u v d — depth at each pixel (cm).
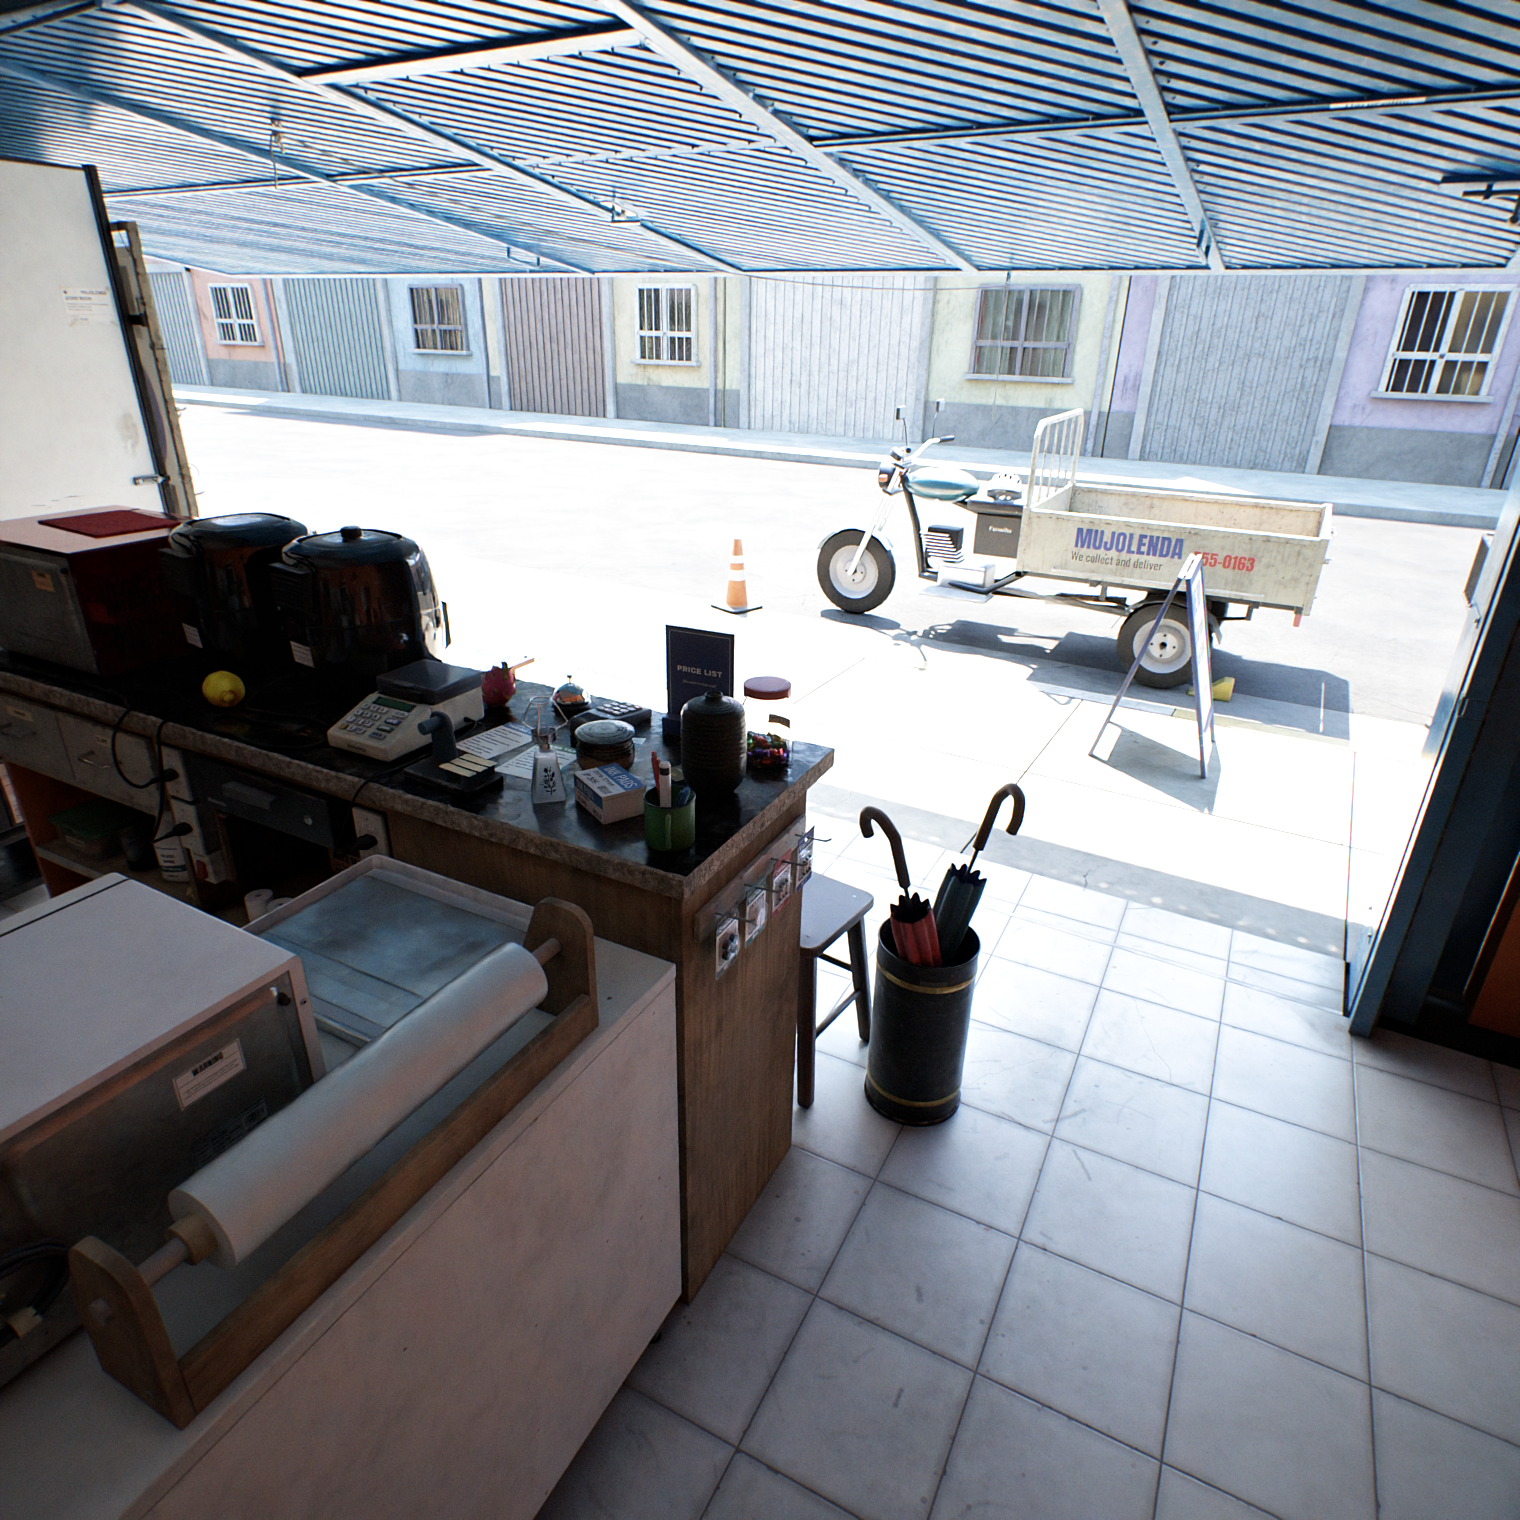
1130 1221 206.4
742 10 178.4
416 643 205.0
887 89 208.8
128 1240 93.9
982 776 408.1
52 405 323.0
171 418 350.7
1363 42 166.8
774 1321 184.3
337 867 238.1
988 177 257.4
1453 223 255.7
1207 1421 168.9
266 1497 93.4
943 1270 194.9
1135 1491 158.5
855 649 561.4
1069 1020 265.7
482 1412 125.3
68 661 216.1
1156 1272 195.3
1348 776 414.9
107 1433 84.5
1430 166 220.5
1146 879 334.4
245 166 324.0
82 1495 80.1
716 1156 183.0
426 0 188.2
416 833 172.8
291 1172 91.9
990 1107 235.7
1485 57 167.6
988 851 350.1
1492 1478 161.3
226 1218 86.6
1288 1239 203.0
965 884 215.5
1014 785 204.9
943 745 437.3
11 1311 85.9
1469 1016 266.9
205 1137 98.9
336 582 190.4
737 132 242.6
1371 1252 200.5
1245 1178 217.4
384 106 250.6
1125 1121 232.3
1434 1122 233.9
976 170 253.9
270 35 212.5
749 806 163.9
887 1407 170.1
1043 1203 210.2
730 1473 159.9
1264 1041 259.4
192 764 196.0
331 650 194.8
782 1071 206.6
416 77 228.1
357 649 195.6
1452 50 168.4
